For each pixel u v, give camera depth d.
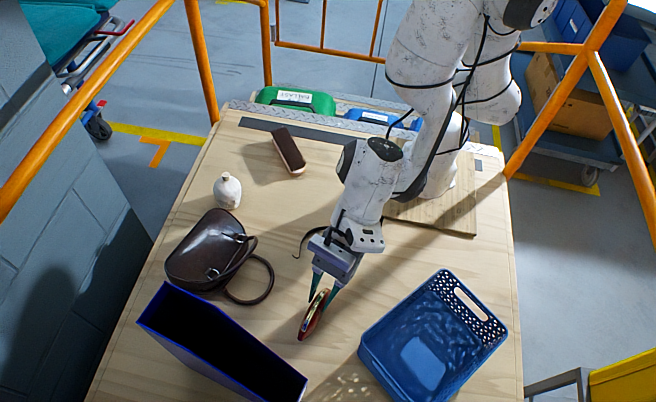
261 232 1.009
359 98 1.846
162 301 0.603
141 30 0.718
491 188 1.144
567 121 1.676
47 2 1.168
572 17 1.493
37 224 0.763
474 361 0.810
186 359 0.659
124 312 0.870
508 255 1.022
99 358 1.090
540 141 1.663
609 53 1.425
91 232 0.961
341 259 0.672
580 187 1.854
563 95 0.903
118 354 0.813
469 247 1.024
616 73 1.470
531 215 1.735
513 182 1.840
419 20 0.519
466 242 1.032
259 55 2.271
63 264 0.870
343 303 0.914
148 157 1.781
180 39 2.327
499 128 2.050
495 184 1.154
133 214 1.156
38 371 0.824
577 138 1.726
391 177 0.644
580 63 0.826
